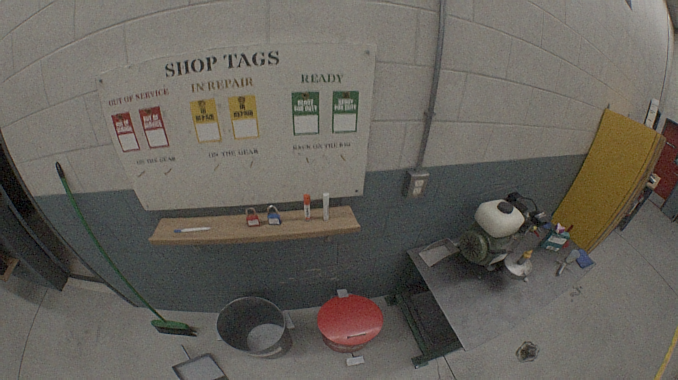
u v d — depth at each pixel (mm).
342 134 680
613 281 1082
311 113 602
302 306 1347
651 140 581
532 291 782
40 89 337
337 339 861
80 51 346
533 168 1027
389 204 917
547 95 765
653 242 1249
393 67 607
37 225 1499
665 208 1653
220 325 867
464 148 832
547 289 768
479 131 800
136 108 493
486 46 602
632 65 753
